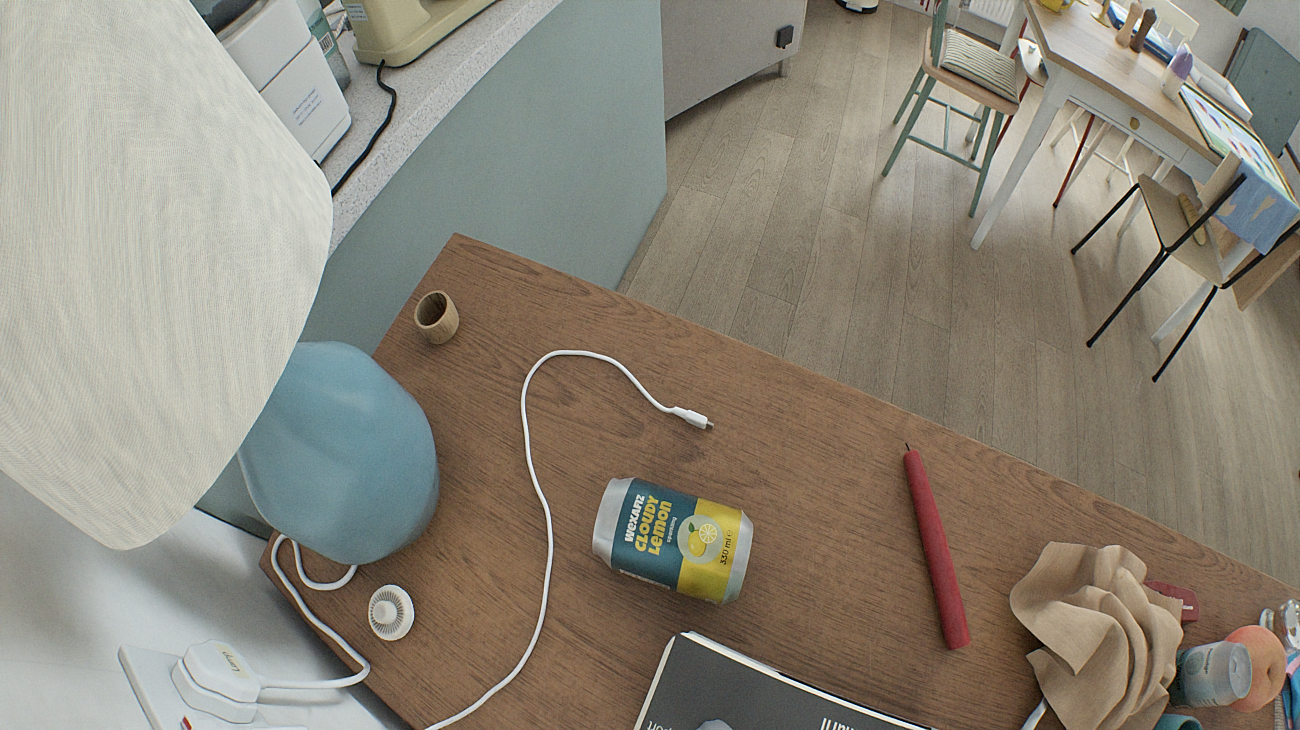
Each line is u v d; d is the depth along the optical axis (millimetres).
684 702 217
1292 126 1093
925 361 1346
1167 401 1181
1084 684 244
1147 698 206
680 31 1500
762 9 1661
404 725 343
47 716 74
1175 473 1058
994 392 1278
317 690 292
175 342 121
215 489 419
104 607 153
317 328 529
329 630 345
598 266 1344
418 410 374
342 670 357
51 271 75
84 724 89
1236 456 1026
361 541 305
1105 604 264
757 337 1422
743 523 327
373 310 618
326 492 266
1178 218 1016
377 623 331
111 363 99
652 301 1505
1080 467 1131
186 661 164
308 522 265
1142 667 213
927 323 1408
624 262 1530
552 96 875
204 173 126
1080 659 236
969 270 1498
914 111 1495
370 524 303
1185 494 1017
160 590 221
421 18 614
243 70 372
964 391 1289
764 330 1432
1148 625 229
